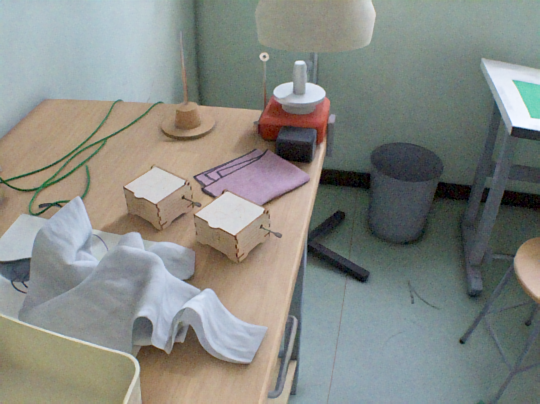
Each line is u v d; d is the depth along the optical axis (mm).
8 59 901
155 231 692
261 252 660
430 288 1808
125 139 901
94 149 874
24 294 582
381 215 1971
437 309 1721
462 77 1927
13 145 895
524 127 1281
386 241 2027
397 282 1838
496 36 1787
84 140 901
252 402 476
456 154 2137
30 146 889
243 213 651
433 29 1838
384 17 1854
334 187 2332
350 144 2218
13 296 577
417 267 1901
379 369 1521
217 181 785
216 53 2082
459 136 2084
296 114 879
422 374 1494
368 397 1434
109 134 918
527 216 2149
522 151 2053
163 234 687
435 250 1978
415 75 1969
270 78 2106
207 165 828
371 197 1999
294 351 1310
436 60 1911
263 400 489
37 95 1039
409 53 1920
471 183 2205
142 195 682
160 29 1675
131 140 898
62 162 840
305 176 787
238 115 972
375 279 1853
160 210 676
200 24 2015
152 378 496
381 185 1894
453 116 2037
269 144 883
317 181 821
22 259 578
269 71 2088
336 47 1378
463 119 2034
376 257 1951
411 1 1791
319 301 1768
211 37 2043
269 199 744
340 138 2210
